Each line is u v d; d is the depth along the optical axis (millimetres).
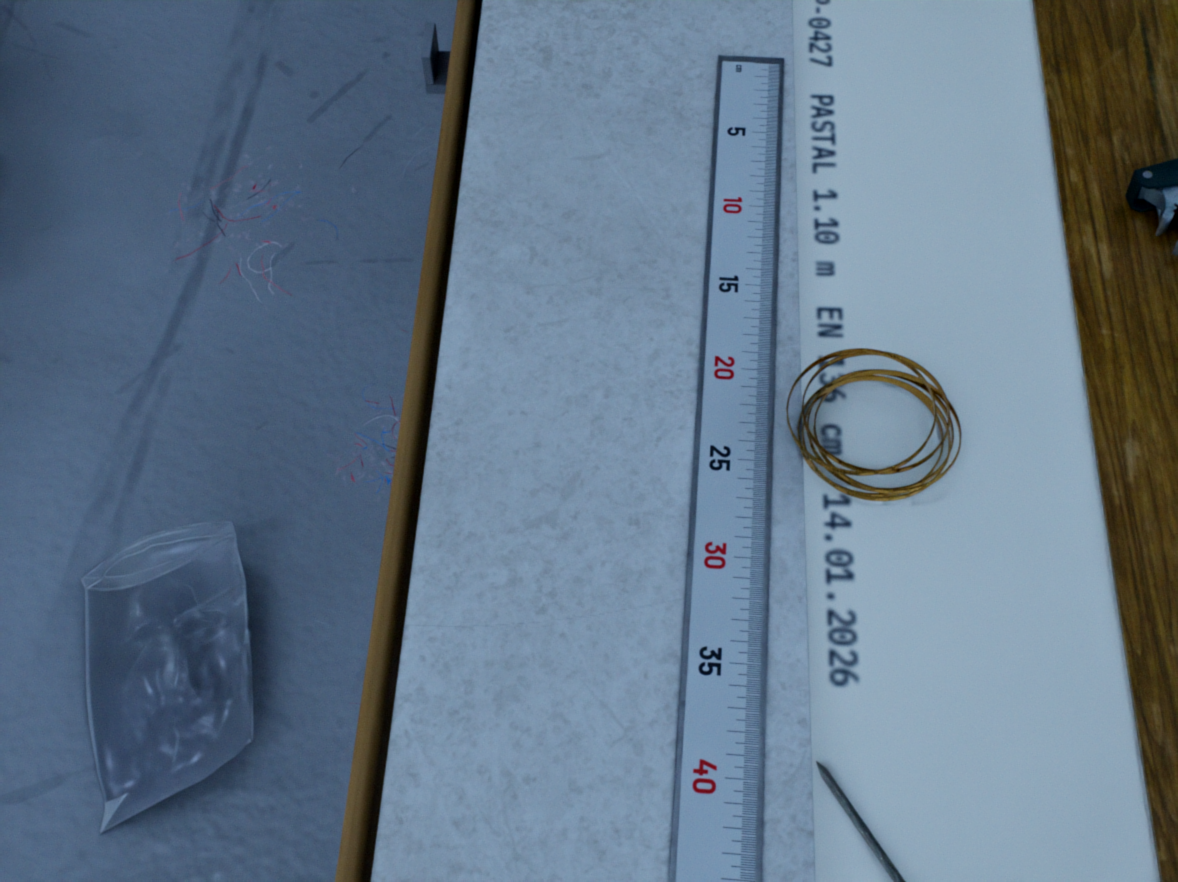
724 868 605
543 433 716
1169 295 747
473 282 765
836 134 812
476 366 737
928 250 769
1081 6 853
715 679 647
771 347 738
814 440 692
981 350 736
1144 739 628
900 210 783
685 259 770
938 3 862
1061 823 614
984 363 732
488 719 642
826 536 684
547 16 863
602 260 770
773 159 802
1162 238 766
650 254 772
